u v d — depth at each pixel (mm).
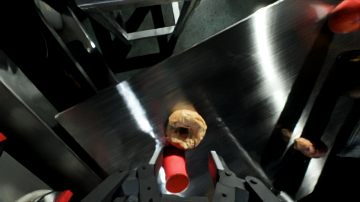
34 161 225
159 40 833
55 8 565
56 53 402
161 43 841
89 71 624
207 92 252
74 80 400
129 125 240
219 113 271
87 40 636
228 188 78
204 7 829
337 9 235
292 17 241
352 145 368
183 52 221
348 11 219
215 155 130
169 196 78
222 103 266
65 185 250
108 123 231
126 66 839
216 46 229
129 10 755
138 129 246
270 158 344
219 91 256
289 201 337
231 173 98
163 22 808
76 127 222
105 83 700
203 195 335
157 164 119
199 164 301
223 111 272
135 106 232
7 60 205
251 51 245
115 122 233
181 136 243
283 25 243
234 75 253
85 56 633
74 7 703
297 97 301
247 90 268
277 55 258
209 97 256
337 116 349
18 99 194
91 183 260
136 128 244
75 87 381
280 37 248
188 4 425
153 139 258
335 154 398
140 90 225
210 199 345
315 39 265
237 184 94
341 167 427
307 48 268
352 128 364
